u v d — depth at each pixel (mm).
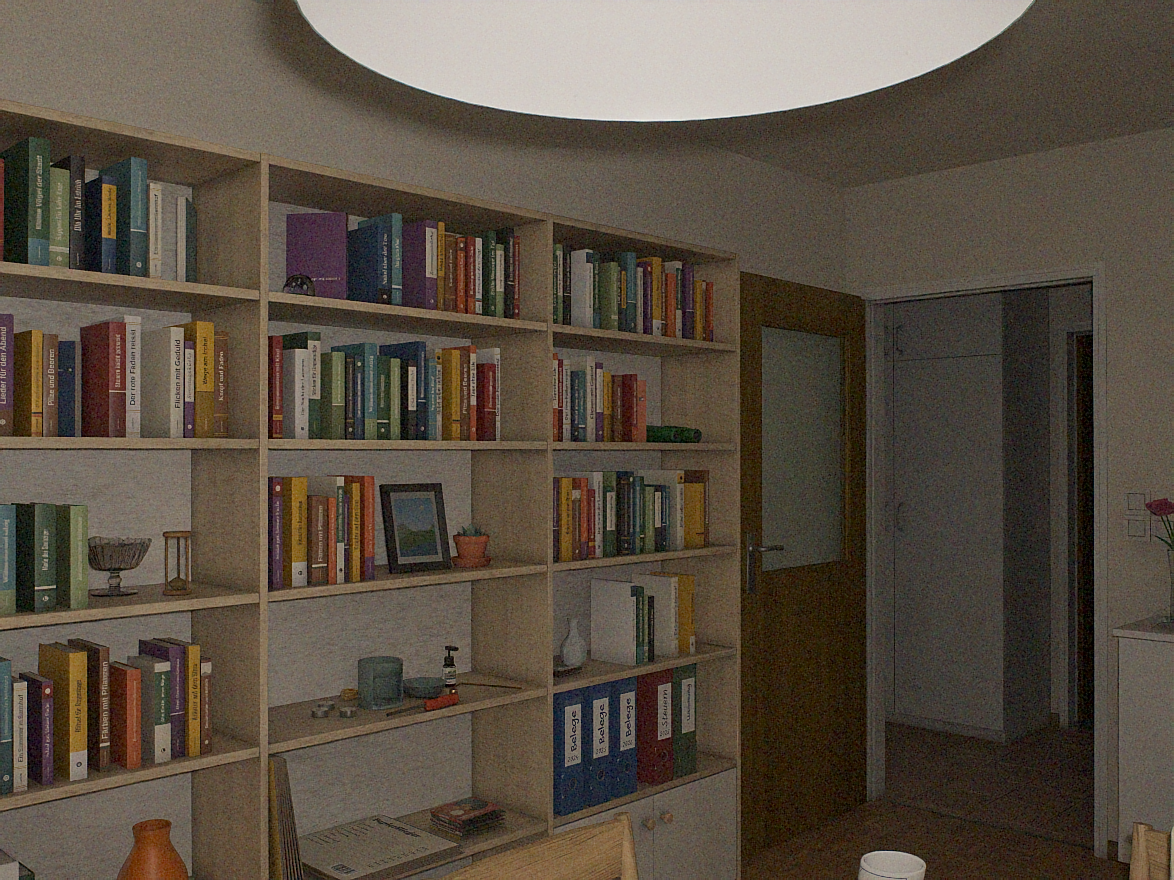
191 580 2435
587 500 2944
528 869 1495
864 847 3833
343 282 2498
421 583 2516
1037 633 5434
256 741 2233
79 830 2261
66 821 2243
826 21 698
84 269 2095
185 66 2461
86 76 2306
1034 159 3898
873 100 3321
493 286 2714
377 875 2396
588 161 3381
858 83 707
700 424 3461
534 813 2826
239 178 2294
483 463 2974
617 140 3475
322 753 2673
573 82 750
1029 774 4695
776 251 4088
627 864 1603
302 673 2636
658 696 3106
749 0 714
